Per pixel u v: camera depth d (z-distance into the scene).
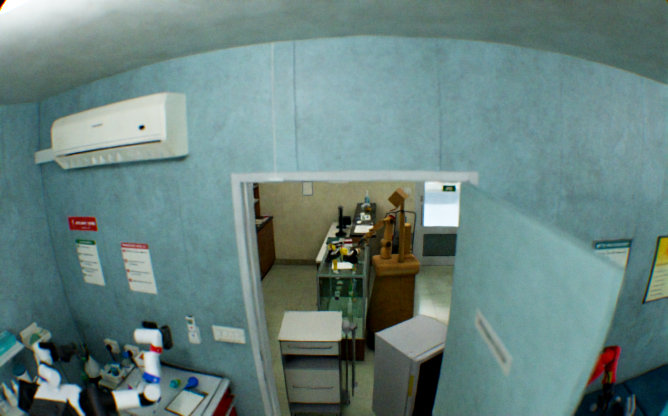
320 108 1.468
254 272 1.730
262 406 1.911
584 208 1.431
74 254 1.823
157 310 1.822
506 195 1.467
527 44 1.236
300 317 2.735
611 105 1.286
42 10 0.496
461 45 1.334
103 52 1.060
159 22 0.904
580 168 1.389
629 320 1.536
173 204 1.647
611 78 1.250
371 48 1.383
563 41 1.064
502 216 1.045
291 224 6.000
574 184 1.412
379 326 3.633
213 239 1.666
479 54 1.333
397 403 2.380
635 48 0.838
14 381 1.220
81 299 1.910
